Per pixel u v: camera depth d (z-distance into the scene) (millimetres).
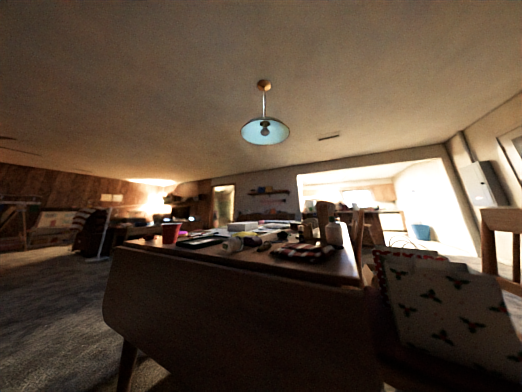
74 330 905
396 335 405
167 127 1992
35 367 689
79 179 4150
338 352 254
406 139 2434
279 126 1232
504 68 1221
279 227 1079
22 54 1061
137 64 1144
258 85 1336
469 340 329
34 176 3539
